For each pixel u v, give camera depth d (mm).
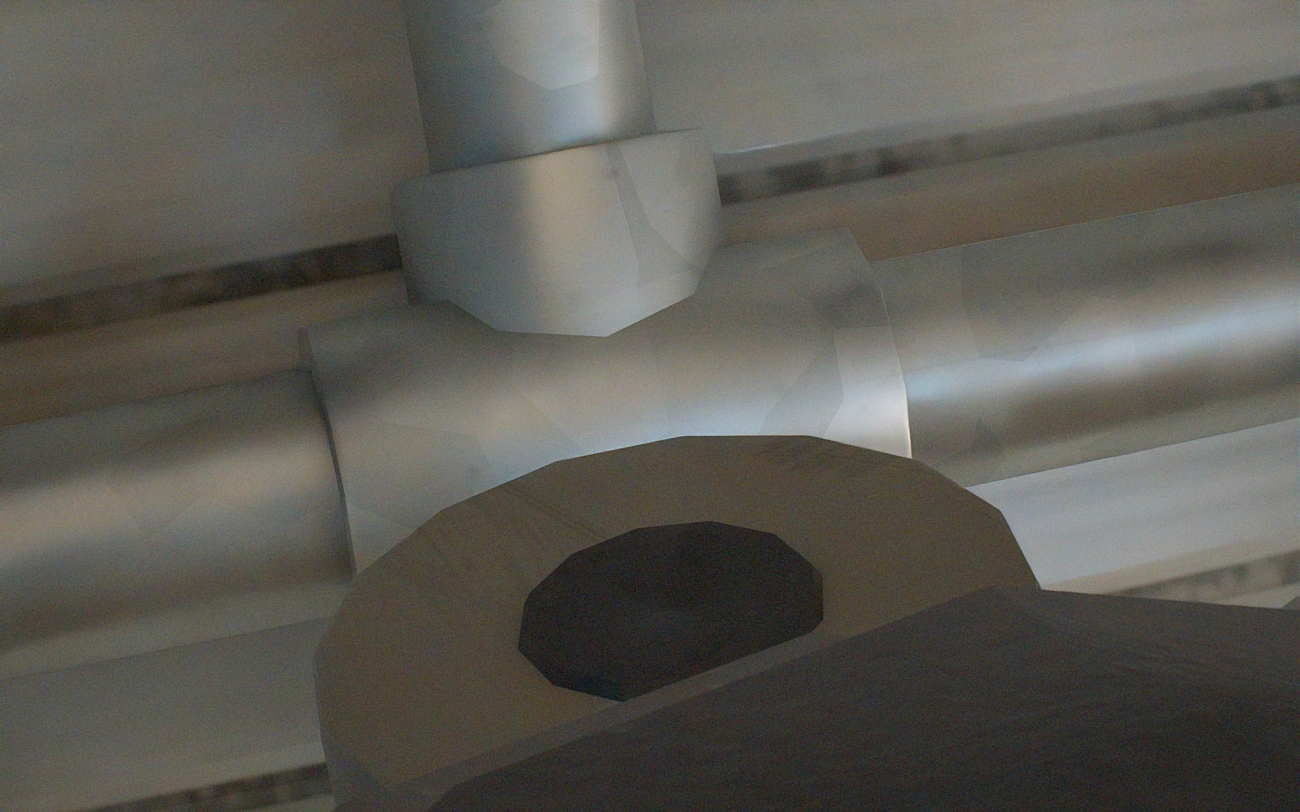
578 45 285
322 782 318
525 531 110
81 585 273
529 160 280
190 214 314
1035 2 330
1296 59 336
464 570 109
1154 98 333
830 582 105
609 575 106
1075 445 294
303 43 316
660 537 108
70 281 312
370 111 317
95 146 312
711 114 324
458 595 107
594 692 101
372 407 276
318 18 316
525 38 284
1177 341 291
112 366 313
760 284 285
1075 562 332
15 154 310
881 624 102
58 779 312
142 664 314
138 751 314
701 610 104
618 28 289
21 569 271
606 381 279
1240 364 293
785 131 325
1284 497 337
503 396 277
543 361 279
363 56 317
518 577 108
